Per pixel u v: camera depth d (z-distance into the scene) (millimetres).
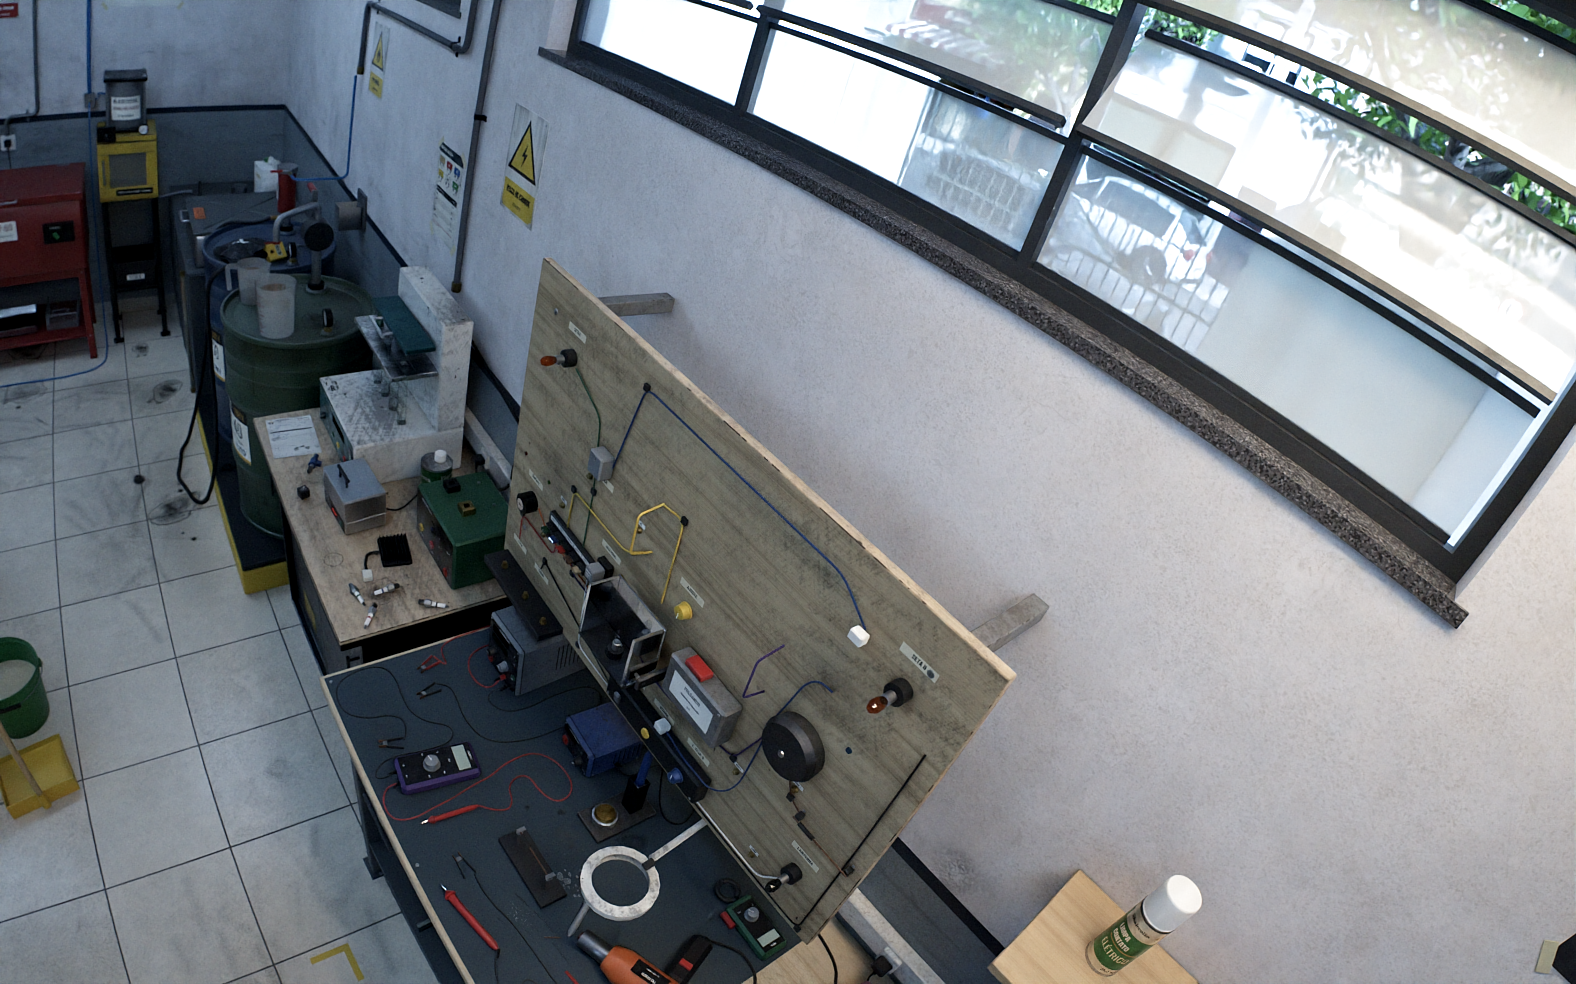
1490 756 636
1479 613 638
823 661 1032
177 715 2258
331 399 2208
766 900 1518
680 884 1499
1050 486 1014
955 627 866
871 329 1188
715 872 1543
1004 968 906
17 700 1859
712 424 1109
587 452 1385
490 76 1955
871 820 1020
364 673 1675
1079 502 986
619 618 1354
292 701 2474
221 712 2334
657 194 1508
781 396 1360
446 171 2256
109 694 2207
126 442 3164
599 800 1608
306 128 3614
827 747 1059
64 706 2099
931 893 1310
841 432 1274
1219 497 845
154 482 3037
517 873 1416
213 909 1823
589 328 1305
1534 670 597
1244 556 832
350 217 2931
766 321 1352
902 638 921
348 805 2250
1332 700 771
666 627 1302
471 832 1456
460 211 2224
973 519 1116
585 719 1666
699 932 1422
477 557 1951
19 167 3129
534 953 1293
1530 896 598
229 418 3111
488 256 2123
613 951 1288
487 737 1650
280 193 2965
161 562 2724
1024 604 1030
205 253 2728
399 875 1953
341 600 1820
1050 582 1039
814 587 1018
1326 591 764
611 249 1660
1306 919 810
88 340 3481
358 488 1985
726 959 1389
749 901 1477
